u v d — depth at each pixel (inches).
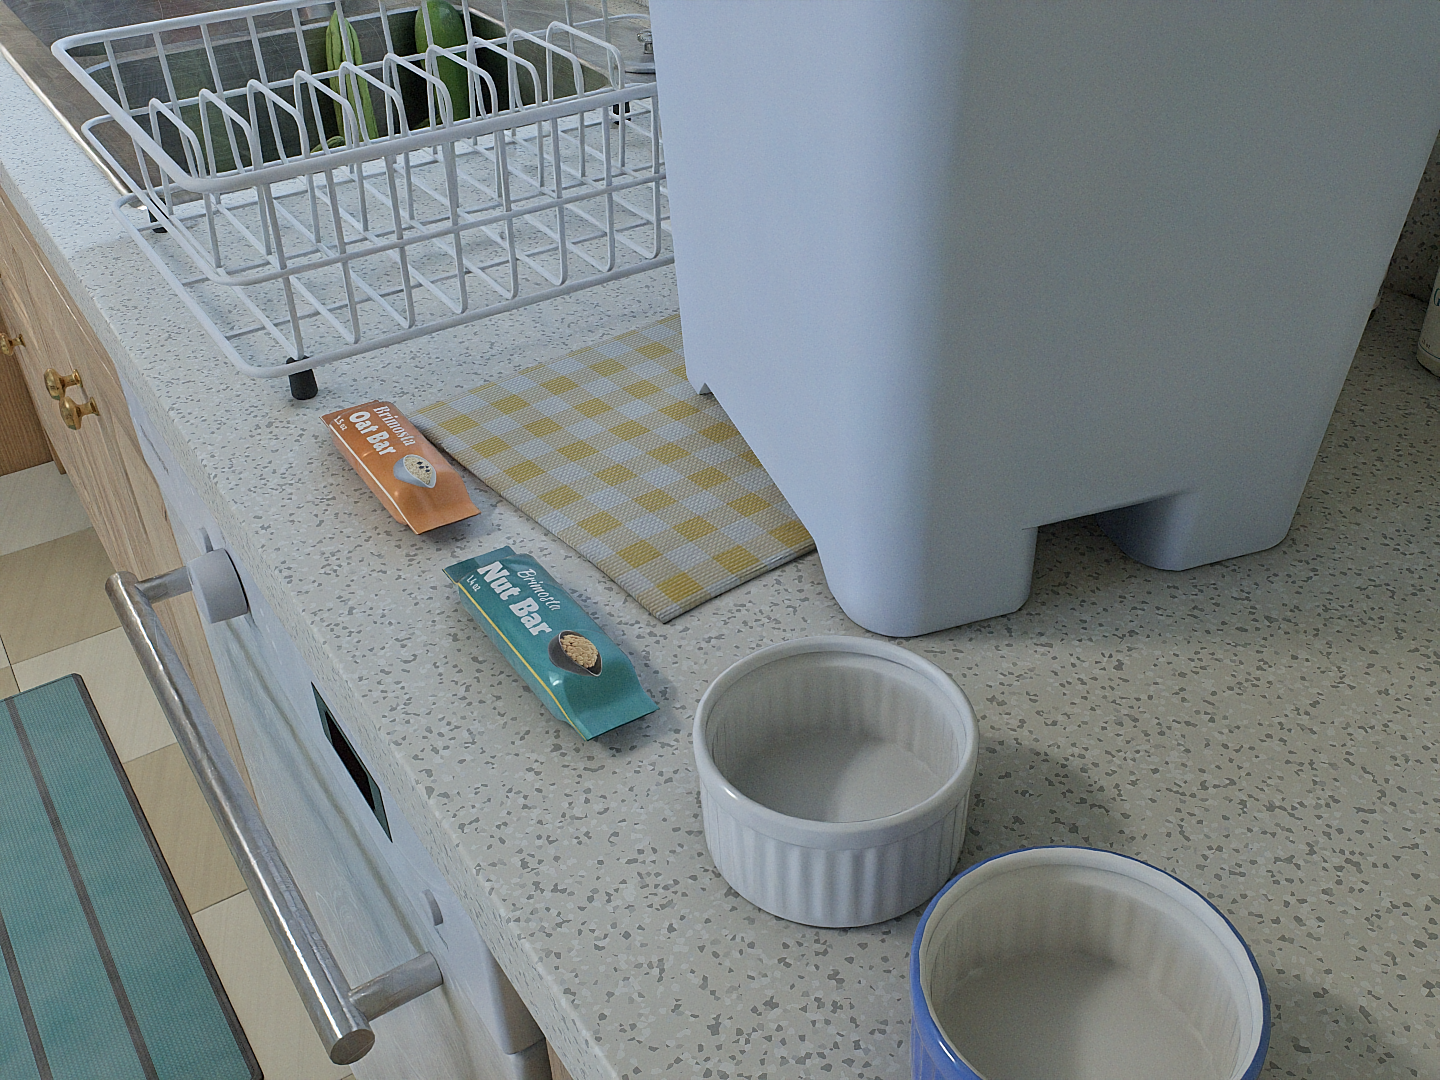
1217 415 20.46
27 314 69.08
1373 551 22.66
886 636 21.25
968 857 17.54
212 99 32.39
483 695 20.42
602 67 46.65
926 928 14.37
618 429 26.60
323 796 32.01
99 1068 56.33
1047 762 18.89
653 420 26.85
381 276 33.13
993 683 20.27
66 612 82.34
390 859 25.79
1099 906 15.37
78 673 77.58
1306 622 21.20
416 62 55.32
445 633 21.67
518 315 31.10
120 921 62.59
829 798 18.05
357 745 24.62
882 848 15.90
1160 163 17.44
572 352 29.24
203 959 60.65
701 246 24.54
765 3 18.50
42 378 76.35
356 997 25.60
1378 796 18.18
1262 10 16.61
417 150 40.54
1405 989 15.72
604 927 16.81
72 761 71.38
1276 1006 15.59
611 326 30.48
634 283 32.32
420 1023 31.04
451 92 53.70
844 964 16.25
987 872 15.04
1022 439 19.45
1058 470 20.04
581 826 18.20
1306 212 18.71
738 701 18.07
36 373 81.60
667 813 18.34
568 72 48.46
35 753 71.97
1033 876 15.31
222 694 50.06
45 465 96.56
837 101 16.92
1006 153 16.61
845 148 17.03
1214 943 14.45
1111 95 16.62
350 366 29.30
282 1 35.64
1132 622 21.34
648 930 16.75
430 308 31.55
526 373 28.52
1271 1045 15.18
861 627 21.46
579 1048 15.96
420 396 28.11
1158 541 22.11
